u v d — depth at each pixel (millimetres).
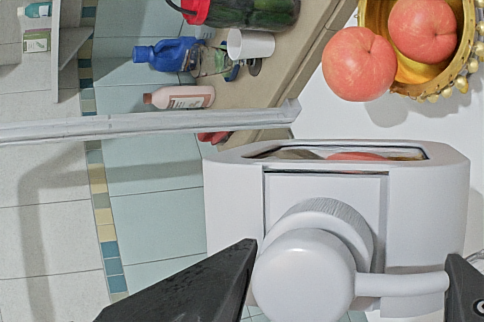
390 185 134
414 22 381
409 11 384
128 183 1150
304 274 106
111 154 1180
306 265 106
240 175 152
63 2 1099
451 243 136
